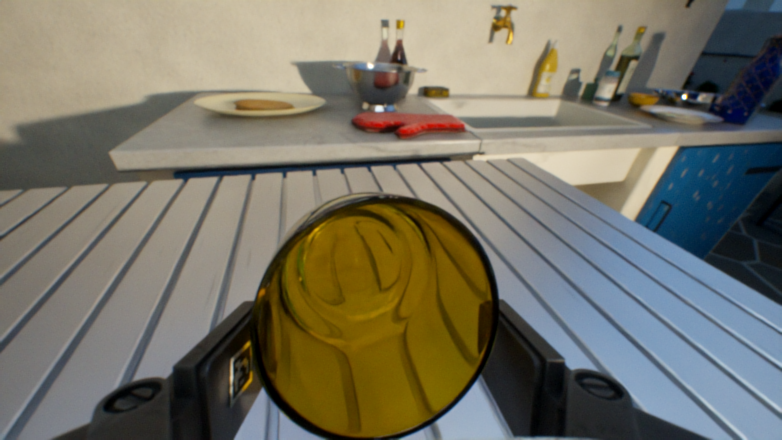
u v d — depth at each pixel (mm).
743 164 1077
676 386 238
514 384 85
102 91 978
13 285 289
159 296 288
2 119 953
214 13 941
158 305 282
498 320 96
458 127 756
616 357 257
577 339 275
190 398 68
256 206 437
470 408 216
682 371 249
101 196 437
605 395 65
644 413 66
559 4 1190
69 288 290
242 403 88
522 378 80
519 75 1312
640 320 293
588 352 264
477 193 512
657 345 270
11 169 1032
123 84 981
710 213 1203
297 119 804
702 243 1324
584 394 64
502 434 203
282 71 1075
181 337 252
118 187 463
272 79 1081
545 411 73
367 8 1036
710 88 3103
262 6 962
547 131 835
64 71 927
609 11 1257
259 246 359
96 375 222
